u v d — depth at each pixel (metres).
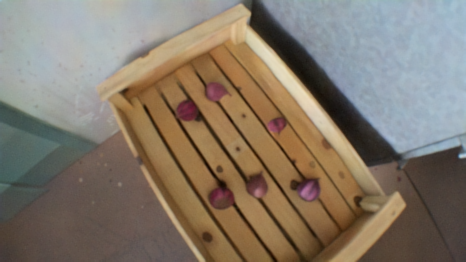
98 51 0.432
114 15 0.384
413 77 0.295
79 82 0.464
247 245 0.431
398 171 0.704
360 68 0.403
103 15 0.367
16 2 0.227
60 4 0.287
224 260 0.421
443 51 0.221
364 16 0.321
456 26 0.184
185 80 0.557
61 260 0.610
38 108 0.427
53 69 0.381
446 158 0.708
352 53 0.400
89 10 0.337
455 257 0.558
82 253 0.625
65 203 0.684
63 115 0.510
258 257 0.422
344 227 0.435
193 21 0.546
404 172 0.701
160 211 0.684
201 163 0.491
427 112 0.297
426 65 0.260
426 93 0.283
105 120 0.664
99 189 0.704
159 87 0.561
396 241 0.617
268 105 0.532
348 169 0.478
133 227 0.664
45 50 0.334
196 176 0.481
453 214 0.624
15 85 0.335
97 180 0.715
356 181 0.470
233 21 0.480
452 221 0.614
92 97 0.538
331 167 0.481
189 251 0.641
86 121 0.600
